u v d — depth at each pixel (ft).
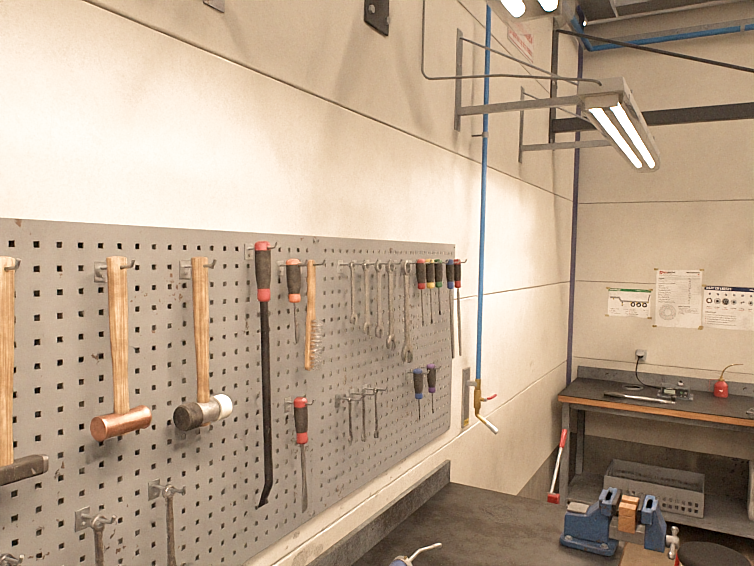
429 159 7.422
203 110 4.134
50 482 3.221
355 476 6.168
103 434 3.242
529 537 6.700
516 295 11.017
